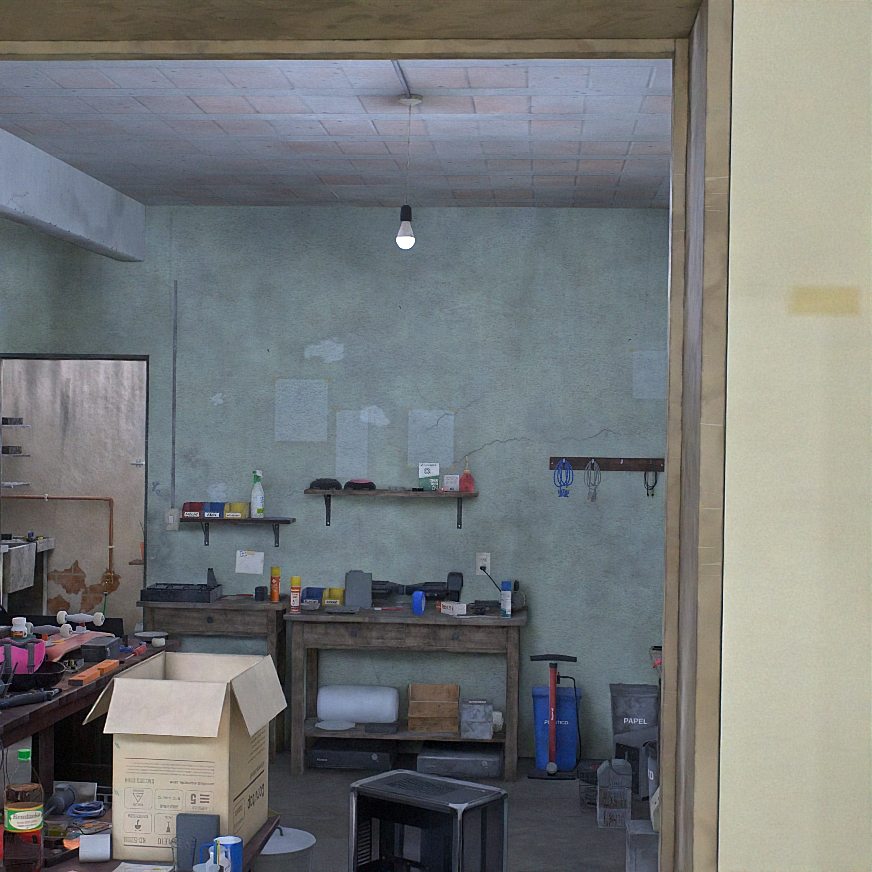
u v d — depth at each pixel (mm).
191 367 7964
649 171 6642
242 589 7958
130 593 10859
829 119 1029
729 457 1037
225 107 5403
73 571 10888
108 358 8138
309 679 7832
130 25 1159
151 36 1192
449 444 7866
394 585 7723
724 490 1041
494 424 7847
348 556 7913
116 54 1208
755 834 1039
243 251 7935
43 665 5309
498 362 7841
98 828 4309
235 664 4517
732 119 1034
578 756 7835
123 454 10850
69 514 10885
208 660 4527
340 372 7904
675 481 1176
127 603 10861
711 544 1040
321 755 7480
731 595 1038
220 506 7948
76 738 6330
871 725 1032
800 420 1033
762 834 1038
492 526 7854
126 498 10852
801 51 1030
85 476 10873
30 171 6205
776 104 1032
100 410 10859
